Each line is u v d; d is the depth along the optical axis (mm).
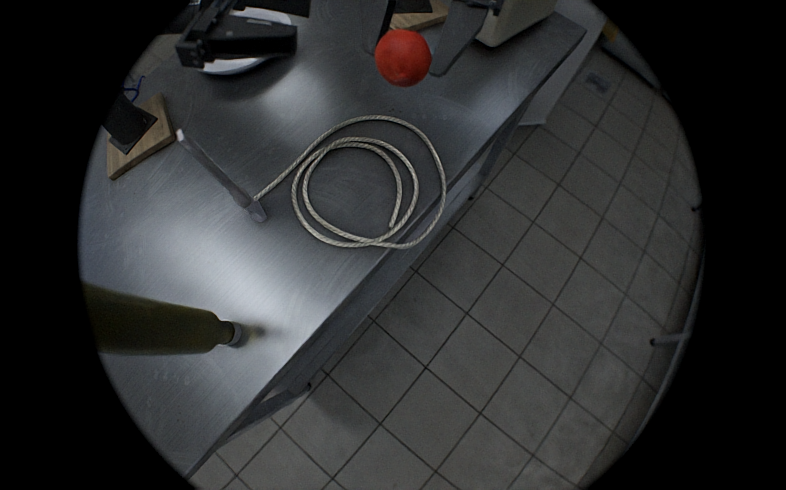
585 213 1391
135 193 407
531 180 1452
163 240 380
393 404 1102
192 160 426
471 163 446
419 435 1063
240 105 464
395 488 993
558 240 1342
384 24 255
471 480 1001
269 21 215
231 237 382
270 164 422
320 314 349
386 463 1026
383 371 1145
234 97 471
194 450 290
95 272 362
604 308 1228
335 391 1117
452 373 1143
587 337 1185
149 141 423
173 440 292
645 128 1611
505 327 1204
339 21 545
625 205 1411
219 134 443
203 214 394
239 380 321
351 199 402
